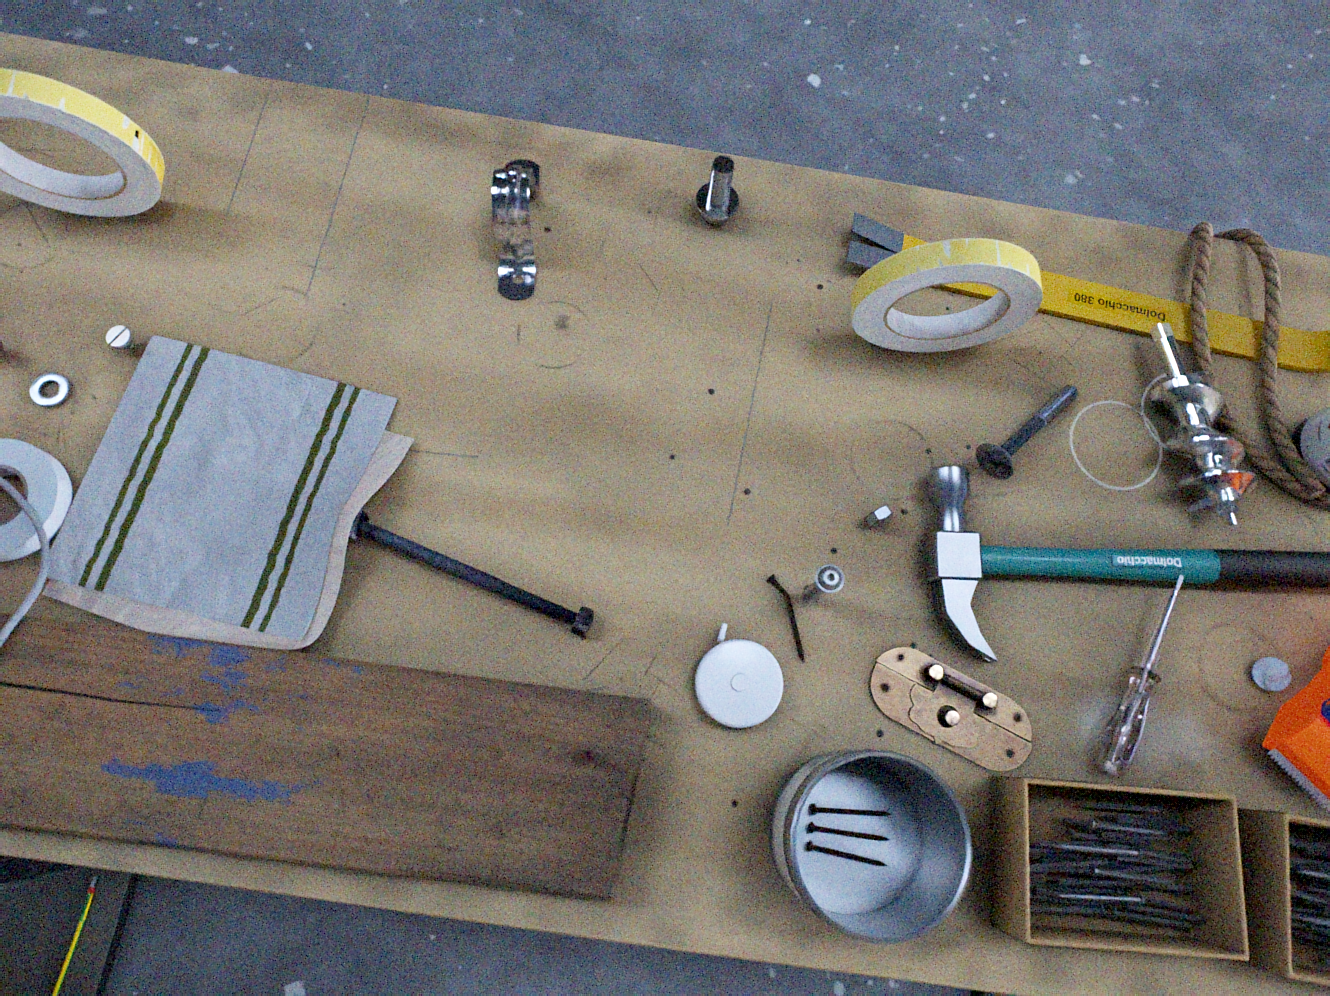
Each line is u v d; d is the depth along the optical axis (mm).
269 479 569
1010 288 548
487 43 1593
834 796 543
